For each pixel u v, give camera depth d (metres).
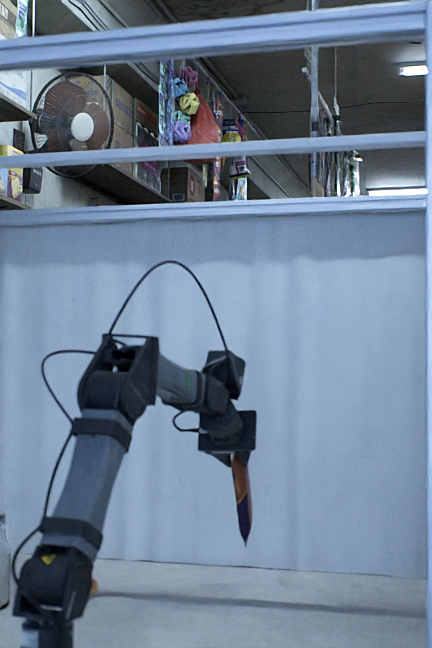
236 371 1.665
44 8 4.101
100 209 2.211
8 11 3.650
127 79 5.022
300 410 2.094
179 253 2.196
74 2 4.151
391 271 2.067
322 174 3.509
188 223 2.198
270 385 2.120
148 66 5.079
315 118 3.076
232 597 1.792
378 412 2.057
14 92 3.656
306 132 7.111
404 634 1.531
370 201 2.057
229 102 5.889
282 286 2.132
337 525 2.061
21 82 3.715
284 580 1.961
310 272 2.113
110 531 2.196
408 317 2.049
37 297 2.282
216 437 1.685
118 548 2.186
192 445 2.161
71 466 1.317
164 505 2.164
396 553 2.021
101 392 1.346
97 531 1.270
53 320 2.263
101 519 1.283
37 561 1.236
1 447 2.272
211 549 2.129
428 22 1.032
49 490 1.288
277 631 1.541
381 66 5.659
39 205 4.397
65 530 1.248
